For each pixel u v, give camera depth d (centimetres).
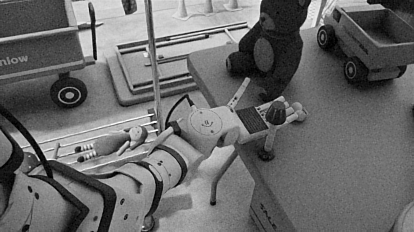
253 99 96.1
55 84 182.9
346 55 114.7
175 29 265.9
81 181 41.5
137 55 230.1
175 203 154.3
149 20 123.8
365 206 72.4
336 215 70.5
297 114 88.8
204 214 150.9
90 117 191.7
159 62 223.3
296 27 87.3
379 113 94.1
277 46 92.2
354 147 84.5
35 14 194.3
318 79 104.3
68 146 175.7
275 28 88.4
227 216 150.7
